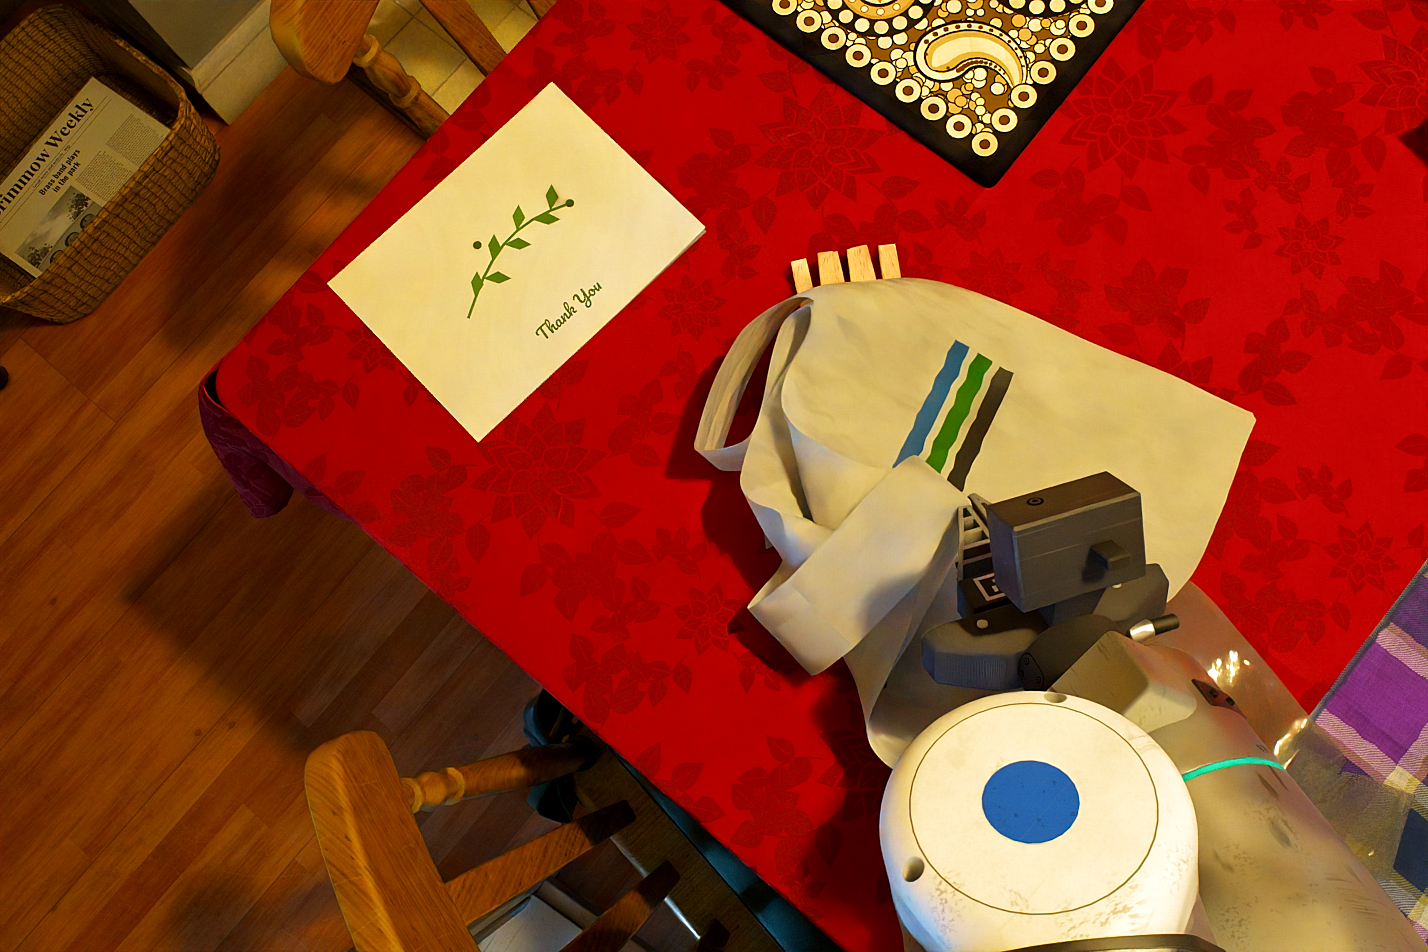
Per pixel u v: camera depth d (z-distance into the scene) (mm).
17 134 1660
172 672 1531
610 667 771
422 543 792
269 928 1465
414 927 676
